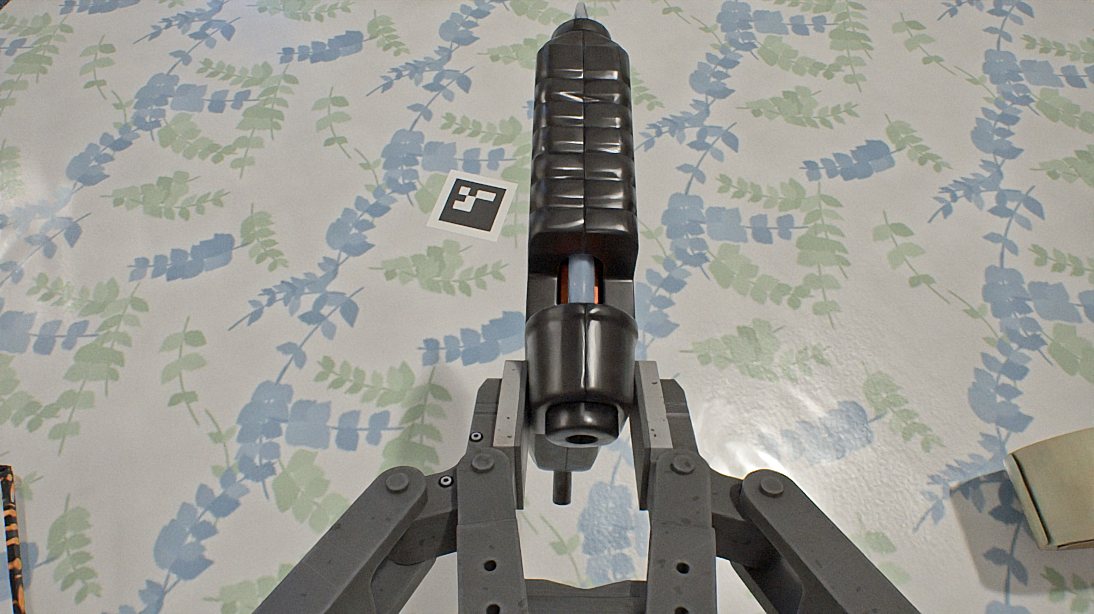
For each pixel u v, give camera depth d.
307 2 0.576
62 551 0.364
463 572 0.119
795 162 0.485
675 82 0.525
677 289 0.437
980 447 0.385
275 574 0.357
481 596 0.114
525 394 0.172
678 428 0.165
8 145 0.503
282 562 0.360
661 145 0.495
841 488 0.375
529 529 0.367
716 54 0.539
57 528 0.370
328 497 0.376
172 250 0.457
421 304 0.434
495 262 0.448
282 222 0.466
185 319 0.431
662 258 0.448
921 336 0.418
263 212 0.471
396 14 0.567
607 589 0.123
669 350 0.416
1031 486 0.329
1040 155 0.485
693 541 0.124
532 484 0.378
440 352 0.418
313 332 0.425
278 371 0.413
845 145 0.492
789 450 0.385
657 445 0.154
